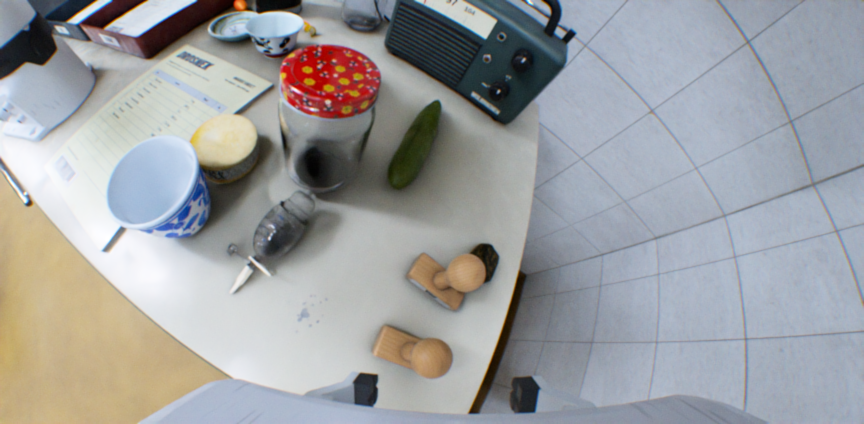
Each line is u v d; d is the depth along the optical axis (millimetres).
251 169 258
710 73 147
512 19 205
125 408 722
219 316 217
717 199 257
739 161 180
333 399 107
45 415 615
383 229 262
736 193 214
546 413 59
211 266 228
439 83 348
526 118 363
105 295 833
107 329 798
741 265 204
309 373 214
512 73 257
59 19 295
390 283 247
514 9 217
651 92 245
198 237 234
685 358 269
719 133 188
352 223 259
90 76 262
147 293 211
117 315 822
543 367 676
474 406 872
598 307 577
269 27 300
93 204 217
